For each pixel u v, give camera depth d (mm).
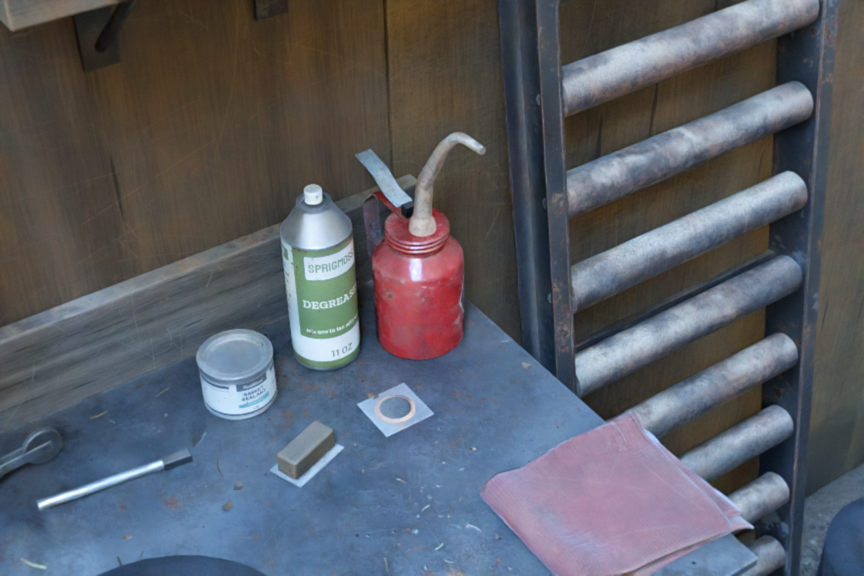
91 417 1200
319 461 1149
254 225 1261
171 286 1210
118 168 1140
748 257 1791
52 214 1126
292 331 1238
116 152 1130
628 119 1497
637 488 1109
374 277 1230
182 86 1134
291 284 1194
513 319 1565
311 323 1209
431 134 1333
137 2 1068
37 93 1059
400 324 1232
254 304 1281
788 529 1783
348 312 1216
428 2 1242
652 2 1419
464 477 1133
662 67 1296
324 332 1215
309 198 1152
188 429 1187
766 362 1602
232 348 1203
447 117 1333
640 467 1126
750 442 1651
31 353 1159
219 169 1203
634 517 1082
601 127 1477
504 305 1542
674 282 1720
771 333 1663
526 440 1168
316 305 1195
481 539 1077
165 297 1213
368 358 1261
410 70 1273
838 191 1836
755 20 1350
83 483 1135
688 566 1051
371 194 1250
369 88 1255
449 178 1380
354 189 1311
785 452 1727
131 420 1197
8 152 1072
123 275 1202
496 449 1160
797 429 1691
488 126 1373
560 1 1197
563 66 1264
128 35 1079
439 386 1227
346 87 1238
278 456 1126
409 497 1116
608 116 1474
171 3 1087
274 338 1287
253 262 1252
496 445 1164
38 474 1145
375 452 1159
